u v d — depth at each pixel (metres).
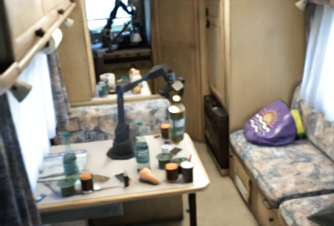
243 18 3.016
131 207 2.863
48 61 2.643
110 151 2.467
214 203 3.123
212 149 3.687
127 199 2.010
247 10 3.000
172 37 4.019
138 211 2.882
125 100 3.076
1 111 1.462
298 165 2.661
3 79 0.922
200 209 3.059
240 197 3.178
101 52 4.083
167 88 2.119
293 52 3.162
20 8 1.183
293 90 3.270
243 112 3.270
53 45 1.848
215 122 3.424
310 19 2.999
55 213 2.033
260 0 2.989
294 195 2.376
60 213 2.037
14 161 1.535
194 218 2.519
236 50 3.090
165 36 4.076
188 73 4.025
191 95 4.084
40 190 2.099
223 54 3.232
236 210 3.018
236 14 2.999
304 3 2.787
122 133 2.402
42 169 2.300
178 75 4.120
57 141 2.993
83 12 2.920
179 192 2.037
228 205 3.086
